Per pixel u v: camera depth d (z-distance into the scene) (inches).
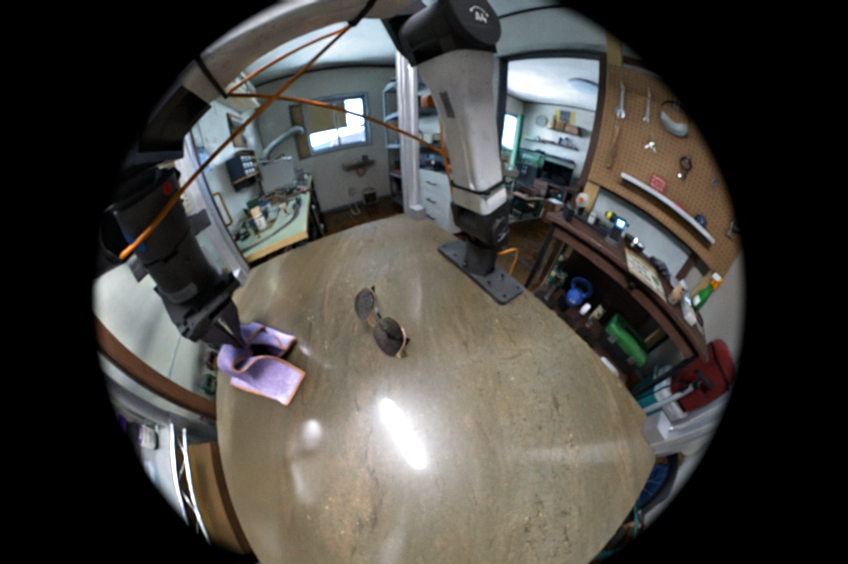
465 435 6.42
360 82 55.37
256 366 6.74
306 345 9.59
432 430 6.67
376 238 17.83
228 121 21.50
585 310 35.18
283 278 14.07
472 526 3.39
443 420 6.97
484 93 4.13
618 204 23.92
